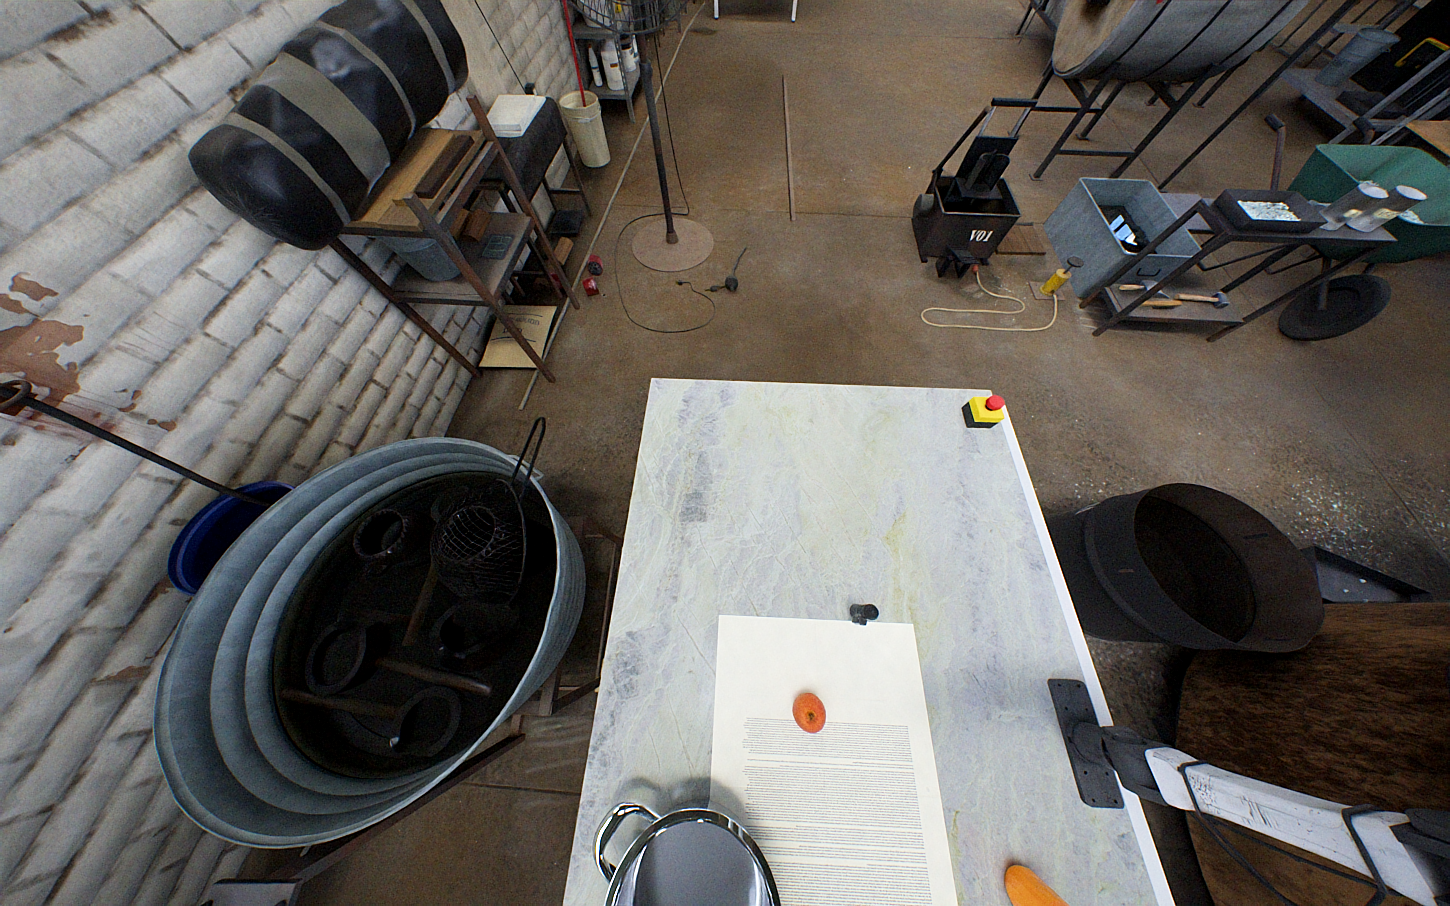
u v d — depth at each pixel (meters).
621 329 2.103
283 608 0.817
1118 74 2.295
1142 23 2.005
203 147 0.842
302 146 0.964
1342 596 1.474
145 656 0.915
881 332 2.093
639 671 0.676
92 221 0.802
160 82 0.882
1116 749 0.532
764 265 2.341
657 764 0.617
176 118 0.908
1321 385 1.933
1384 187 1.906
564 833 1.168
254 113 0.900
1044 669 0.678
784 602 0.728
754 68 3.592
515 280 2.122
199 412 0.979
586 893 0.551
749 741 0.631
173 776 0.591
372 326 1.419
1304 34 3.962
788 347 2.045
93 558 0.831
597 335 2.083
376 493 0.918
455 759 0.635
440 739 0.712
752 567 0.758
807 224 2.524
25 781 0.768
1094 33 2.176
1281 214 1.545
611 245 2.426
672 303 2.193
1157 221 2.168
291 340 1.170
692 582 0.745
